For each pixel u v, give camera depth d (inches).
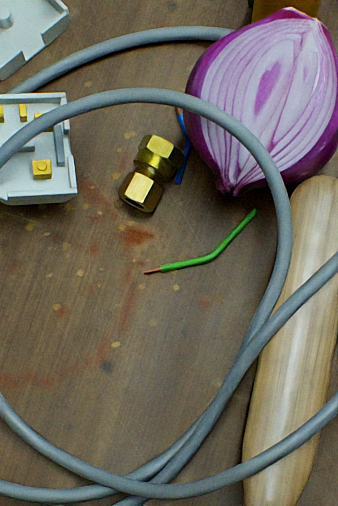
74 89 16.49
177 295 15.74
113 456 15.20
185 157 15.82
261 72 14.46
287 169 14.29
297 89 14.54
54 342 15.58
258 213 16.03
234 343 15.58
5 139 15.18
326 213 14.56
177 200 16.08
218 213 16.03
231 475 13.60
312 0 15.15
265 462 13.53
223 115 13.86
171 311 15.69
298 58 14.72
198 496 15.07
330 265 14.12
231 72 14.22
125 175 16.17
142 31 16.43
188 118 14.52
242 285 15.78
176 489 14.03
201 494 13.86
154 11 16.80
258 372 14.16
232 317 15.67
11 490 14.84
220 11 16.80
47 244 15.92
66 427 15.29
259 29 14.24
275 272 14.12
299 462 13.78
